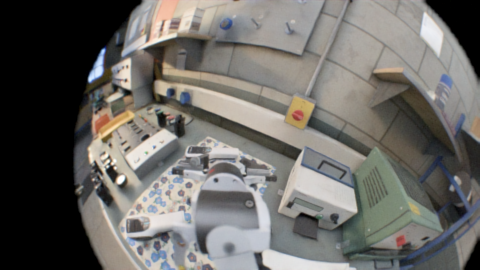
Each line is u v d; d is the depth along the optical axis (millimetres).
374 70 325
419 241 216
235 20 308
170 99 646
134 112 487
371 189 372
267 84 489
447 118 192
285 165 618
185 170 155
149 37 294
